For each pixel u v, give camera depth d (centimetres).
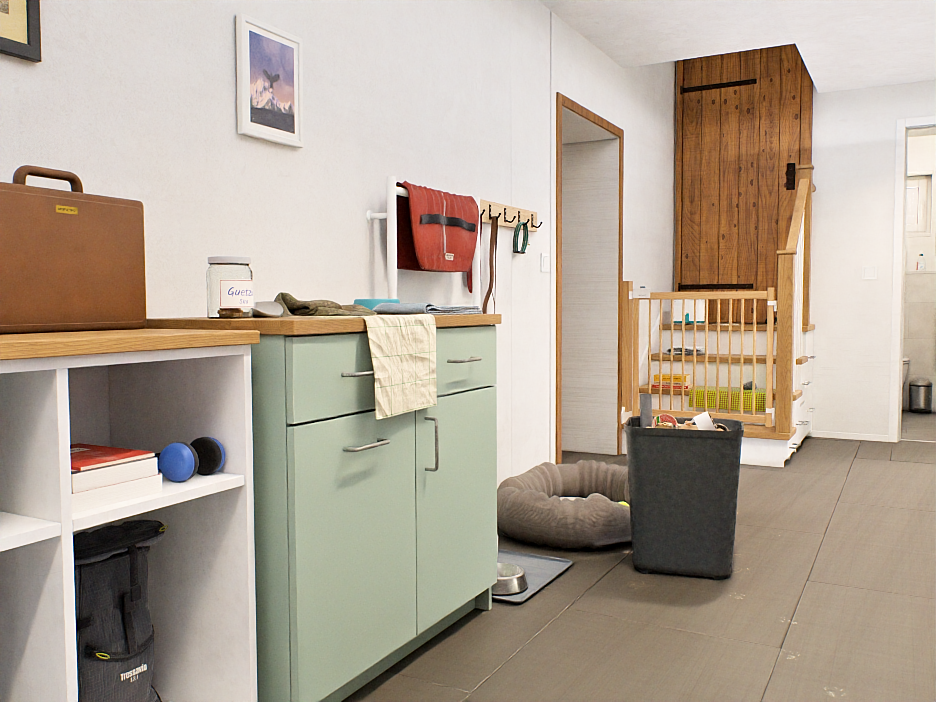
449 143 307.3
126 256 165.4
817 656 211.6
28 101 161.9
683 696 190.2
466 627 231.4
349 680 180.1
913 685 195.3
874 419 537.7
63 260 152.7
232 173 210.5
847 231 539.6
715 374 518.4
